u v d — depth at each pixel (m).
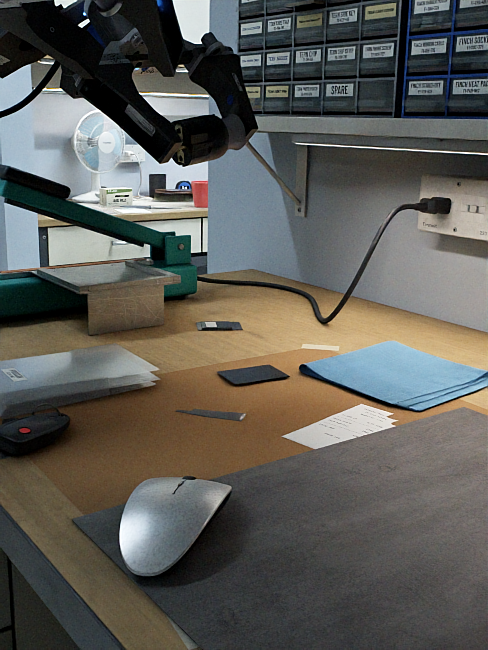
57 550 0.462
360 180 1.121
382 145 0.844
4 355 0.835
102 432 0.636
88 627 0.409
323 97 0.942
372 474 0.567
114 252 2.753
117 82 0.596
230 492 0.509
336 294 1.164
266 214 1.309
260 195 1.316
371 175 1.102
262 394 0.732
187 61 0.679
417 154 1.030
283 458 0.591
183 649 0.378
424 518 0.505
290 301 1.113
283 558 0.456
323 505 0.520
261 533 0.483
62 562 0.450
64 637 0.727
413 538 0.481
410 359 0.829
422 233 1.041
